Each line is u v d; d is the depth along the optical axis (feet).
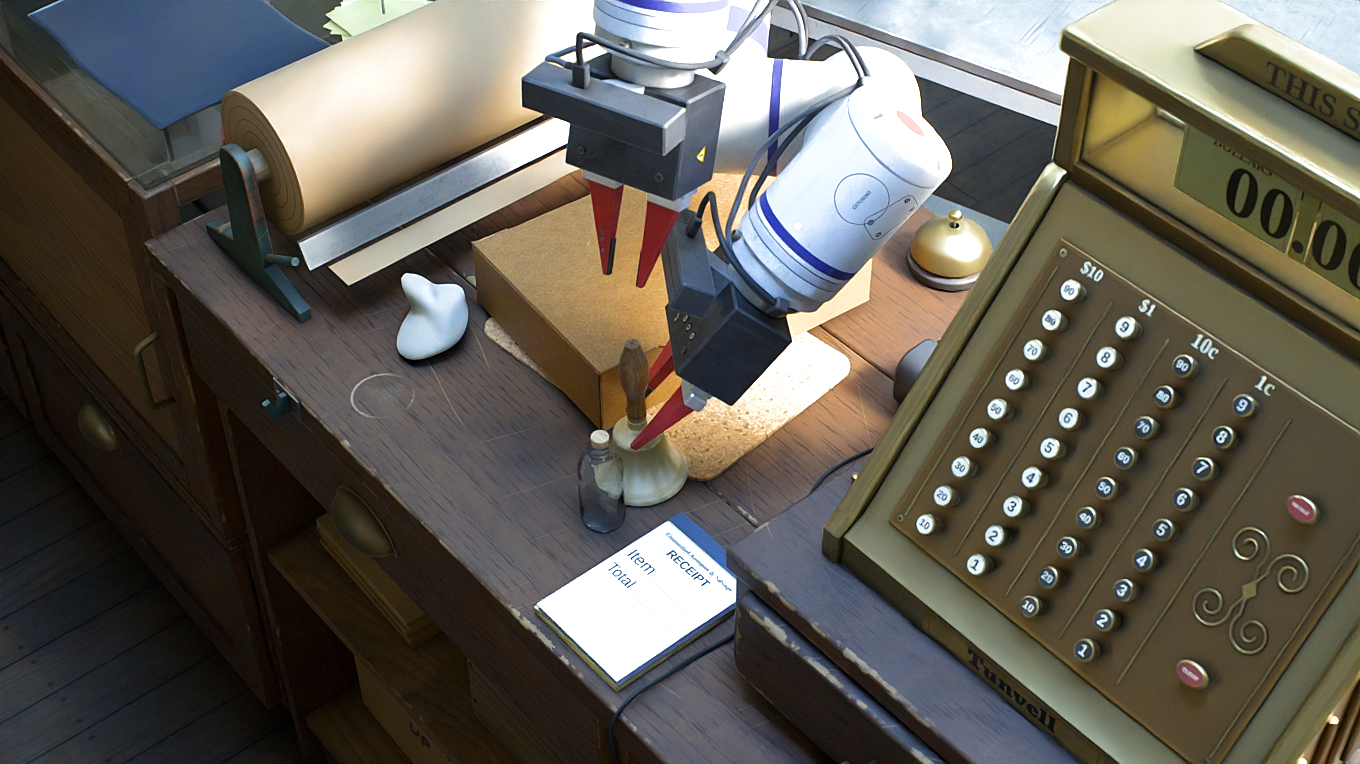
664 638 5.018
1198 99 3.975
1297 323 4.050
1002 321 4.461
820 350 5.870
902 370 5.599
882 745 4.453
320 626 7.805
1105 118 4.367
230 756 8.339
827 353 5.860
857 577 4.643
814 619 4.546
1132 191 4.302
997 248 4.469
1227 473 4.086
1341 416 3.963
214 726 8.456
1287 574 3.981
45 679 8.637
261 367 5.871
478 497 5.433
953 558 4.451
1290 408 4.021
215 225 6.247
